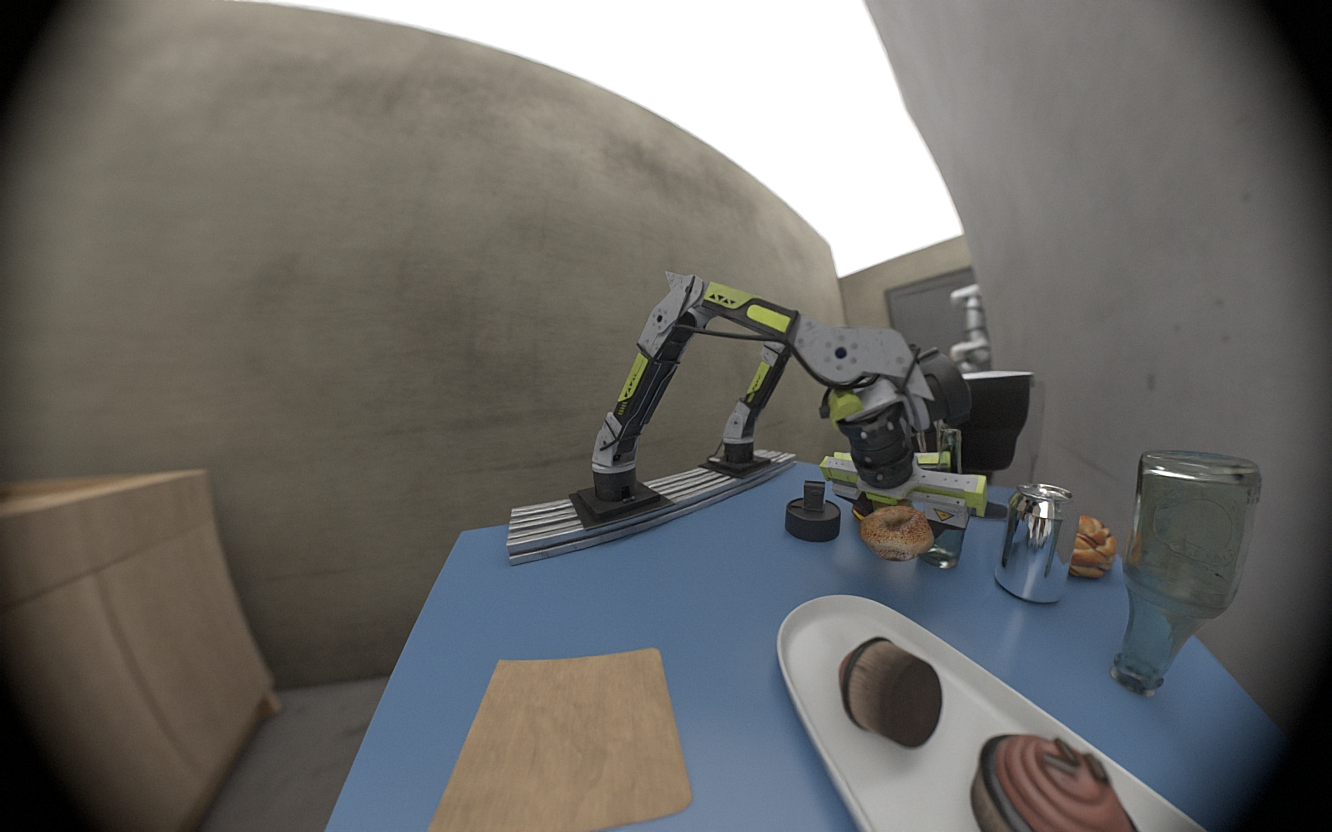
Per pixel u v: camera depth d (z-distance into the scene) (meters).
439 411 0.630
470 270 0.686
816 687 0.113
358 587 0.414
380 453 0.517
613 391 0.966
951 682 0.076
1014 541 0.120
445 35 0.480
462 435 0.666
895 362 0.158
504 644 0.166
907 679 0.071
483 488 0.687
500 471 0.723
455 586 0.233
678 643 0.182
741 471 0.601
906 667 0.075
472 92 0.609
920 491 0.169
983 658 0.080
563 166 0.866
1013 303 0.443
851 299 2.532
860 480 0.223
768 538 0.357
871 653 0.097
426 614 0.177
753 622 0.197
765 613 0.206
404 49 0.402
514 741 0.084
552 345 0.845
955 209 0.769
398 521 0.524
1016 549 0.116
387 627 0.435
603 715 0.112
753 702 0.116
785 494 0.526
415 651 0.130
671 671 0.152
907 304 1.955
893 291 2.051
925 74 0.365
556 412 0.843
